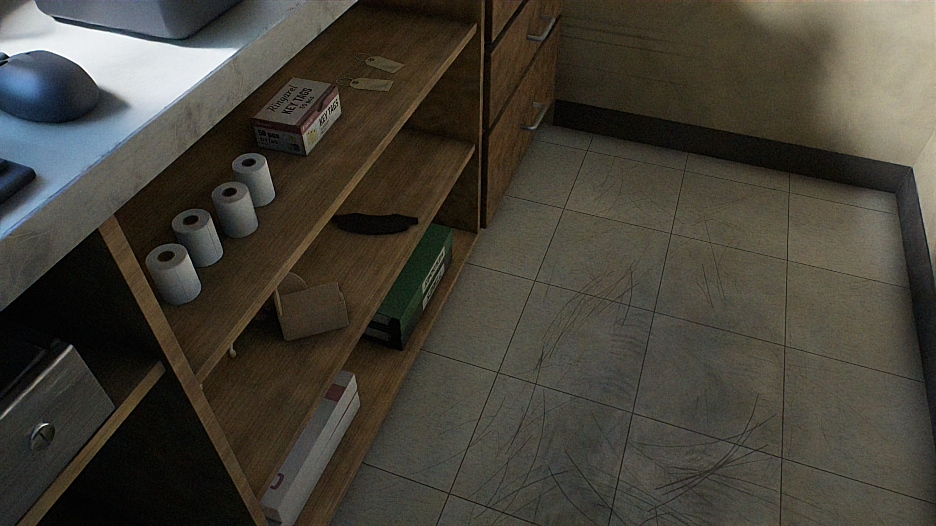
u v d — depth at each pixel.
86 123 0.491
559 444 1.354
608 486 1.289
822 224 1.842
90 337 0.638
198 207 0.869
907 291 1.661
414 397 1.433
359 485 1.289
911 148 1.837
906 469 1.317
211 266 0.792
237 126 1.006
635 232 1.816
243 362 1.034
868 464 1.324
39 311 0.644
